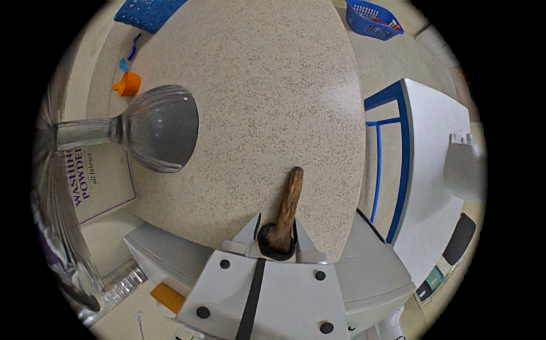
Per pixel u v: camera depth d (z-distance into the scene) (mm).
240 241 93
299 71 100
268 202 141
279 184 133
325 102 103
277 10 79
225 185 149
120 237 270
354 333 111
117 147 165
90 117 149
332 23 70
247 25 94
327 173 118
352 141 104
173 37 115
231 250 81
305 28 82
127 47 144
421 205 140
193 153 151
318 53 89
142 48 133
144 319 199
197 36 109
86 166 98
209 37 107
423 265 143
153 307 284
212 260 64
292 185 114
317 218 131
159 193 190
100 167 128
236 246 85
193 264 201
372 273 136
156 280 222
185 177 163
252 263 65
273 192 137
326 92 100
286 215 114
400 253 173
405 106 129
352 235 251
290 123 116
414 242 155
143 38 126
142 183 202
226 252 72
